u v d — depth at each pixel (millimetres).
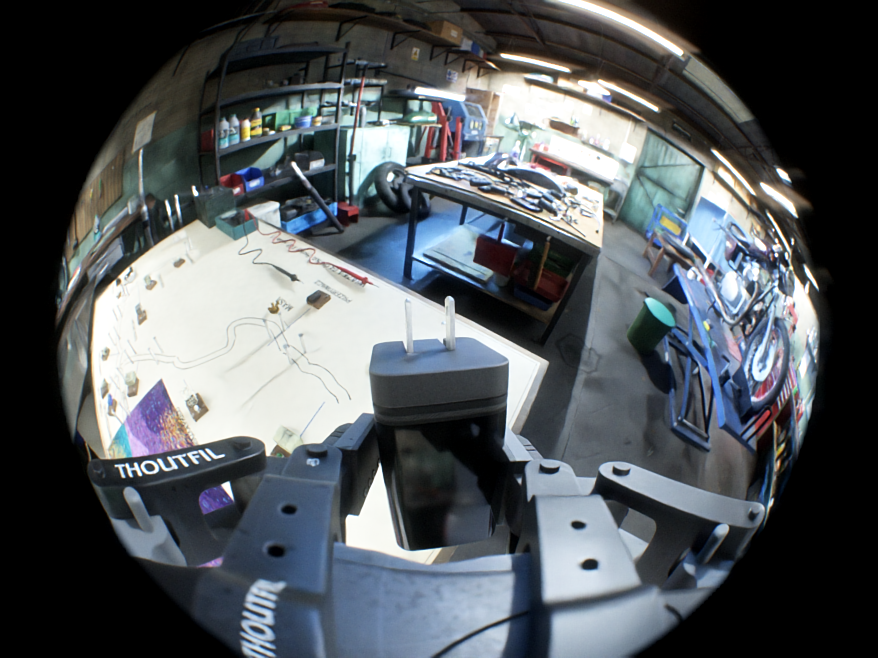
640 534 829
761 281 813
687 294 1699
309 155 1965
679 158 3207
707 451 1155
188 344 372
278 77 1423
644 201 4296
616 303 2243
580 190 2209
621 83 2809
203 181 1503
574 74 3239
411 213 1643
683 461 1127
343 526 55
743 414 728
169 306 421
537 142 4656
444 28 1999
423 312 525
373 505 277
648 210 4347
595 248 1161
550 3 1171
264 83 1012
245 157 1756
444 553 246
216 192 659
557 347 1697
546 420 1305
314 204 2123
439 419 68
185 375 329
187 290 465
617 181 3856
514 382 440
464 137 3651
